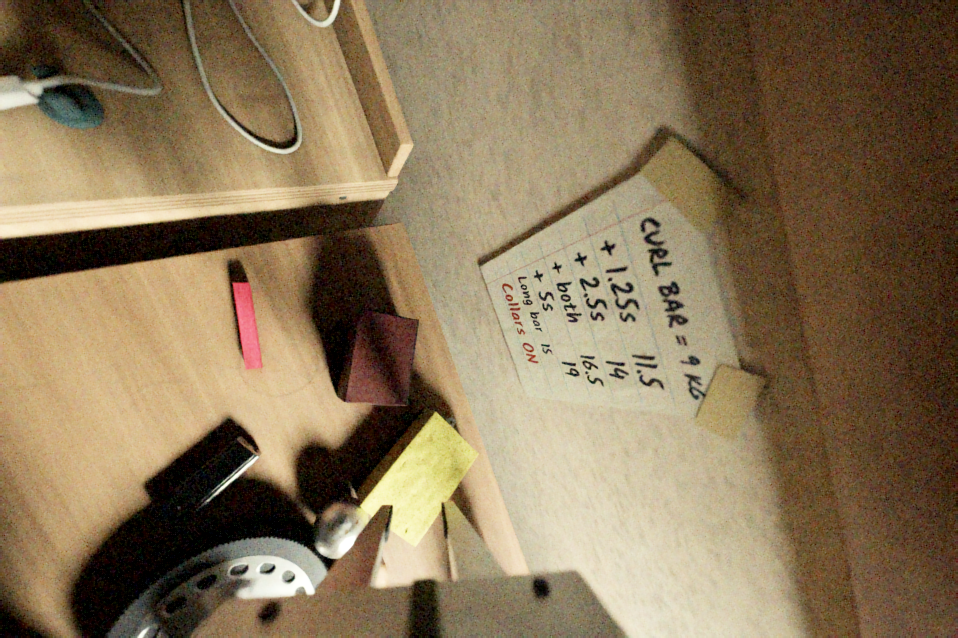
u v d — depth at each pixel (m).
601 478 0.247
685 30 0.117
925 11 0.072
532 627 0.082
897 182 0.082
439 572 0.284
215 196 0.199
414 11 0.233
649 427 0.193
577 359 0.221
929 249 0.082
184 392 0.197
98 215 0.179
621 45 0.135
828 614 0.147
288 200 0.242
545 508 0.343
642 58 0.130
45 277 0.170
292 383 0.230
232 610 0.089
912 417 0.095
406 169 0.329
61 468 0.168
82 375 0.175
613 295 0.179
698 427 0.167
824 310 0.102
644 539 0.232
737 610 0.188
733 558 0.178
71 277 0.175
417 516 0.244
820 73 0.086
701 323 0.147
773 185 0.102
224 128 0.202
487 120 0.213
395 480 0.237
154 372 0.190
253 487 0.213
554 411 0.267
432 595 0.090
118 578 0.177
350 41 0.228
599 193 0.166
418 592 0.092
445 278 0.344
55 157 0.161
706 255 0.135
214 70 0.201
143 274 0.191
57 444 0.168
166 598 0.168
